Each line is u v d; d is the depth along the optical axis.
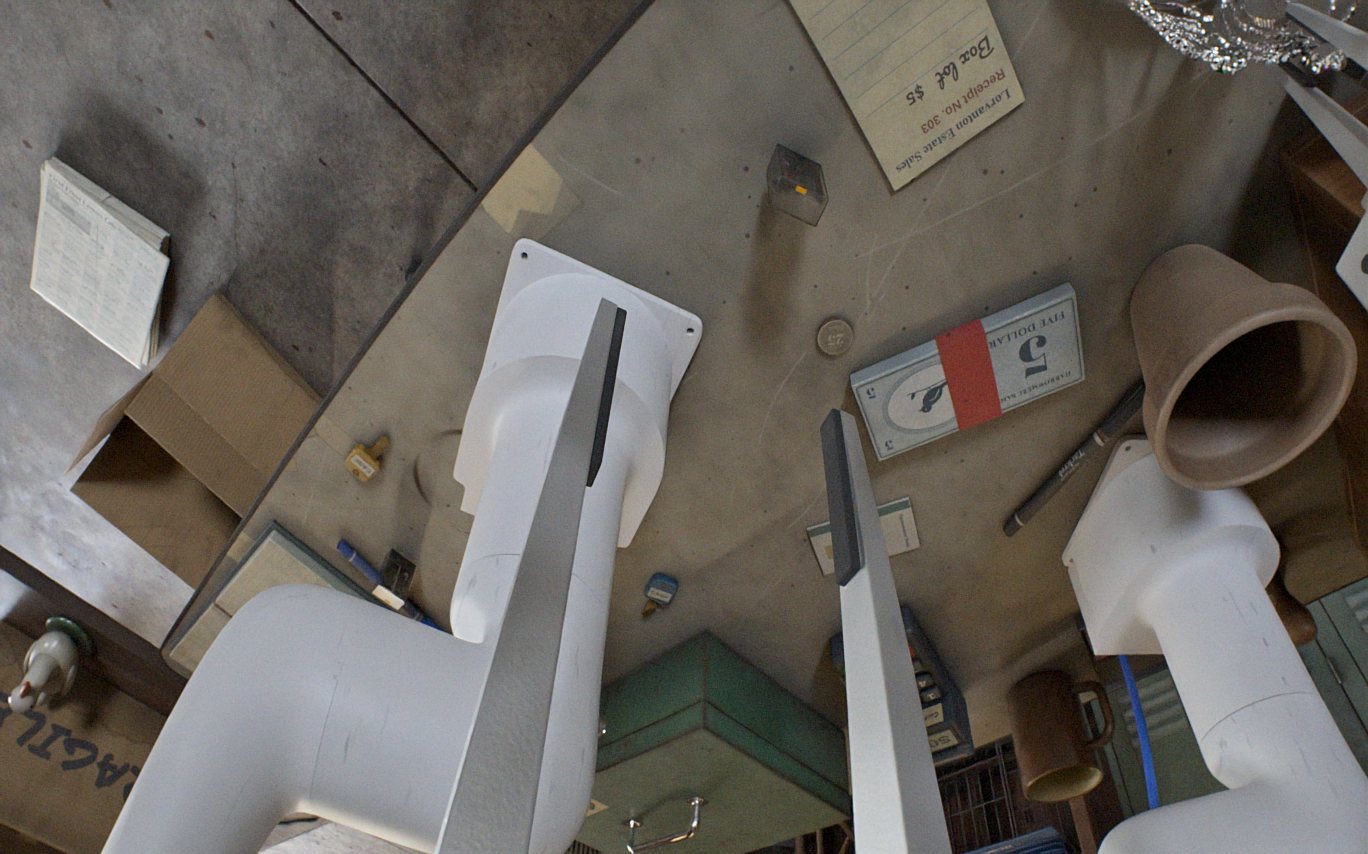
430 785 0.245
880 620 0.099
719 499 0.538
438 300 0.449
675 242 0.412
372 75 1.087
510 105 1.110
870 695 0.094
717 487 0.531
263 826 0.229
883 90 0.344
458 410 0.505
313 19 1.035
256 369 1.403
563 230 0.412
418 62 1.071
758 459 0.510
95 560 2.094
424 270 0.435
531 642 0.074
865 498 0.116
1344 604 1.392
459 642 0.286
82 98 1.121
